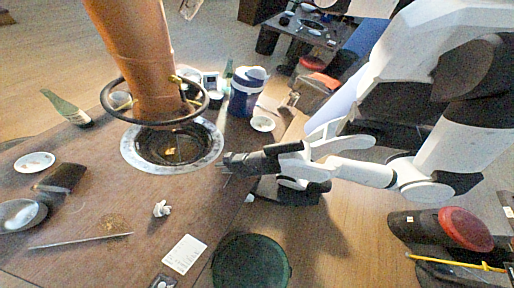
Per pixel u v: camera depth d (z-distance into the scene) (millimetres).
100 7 240
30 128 1300
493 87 201
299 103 2035
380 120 490
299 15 2135
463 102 246
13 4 2154
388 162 428
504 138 241
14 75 1546
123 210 537
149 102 426
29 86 1513
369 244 1332
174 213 562
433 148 307
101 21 258
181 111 488
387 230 1432
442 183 318
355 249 1286
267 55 2782
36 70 1630
